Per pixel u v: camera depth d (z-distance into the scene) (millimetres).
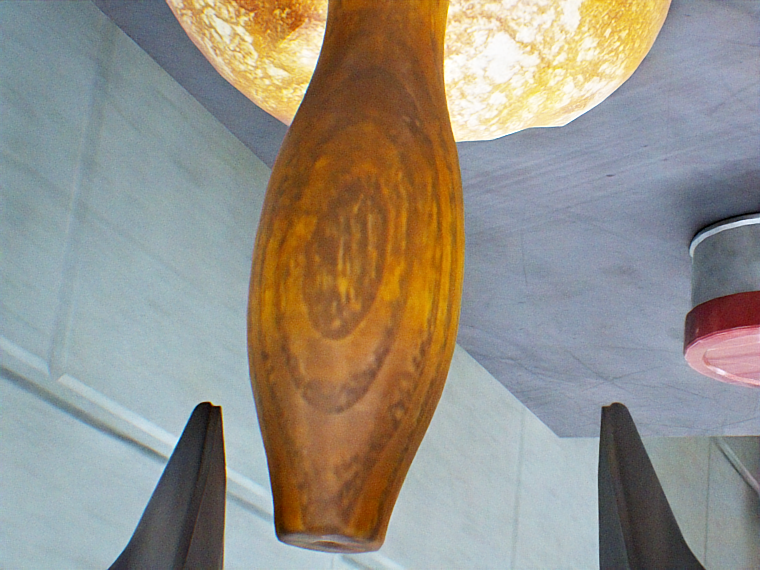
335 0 249
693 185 549
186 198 666
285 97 359
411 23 246
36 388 569
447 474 908
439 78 247
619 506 224
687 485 1388
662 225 580
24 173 567
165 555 212
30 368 566
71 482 586
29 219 569
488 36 344
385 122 237
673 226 580
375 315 228
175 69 494
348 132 236
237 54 357
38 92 576
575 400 766
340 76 242
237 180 705
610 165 538
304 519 226
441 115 244
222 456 239
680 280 625
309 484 226
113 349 614
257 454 713
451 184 240
